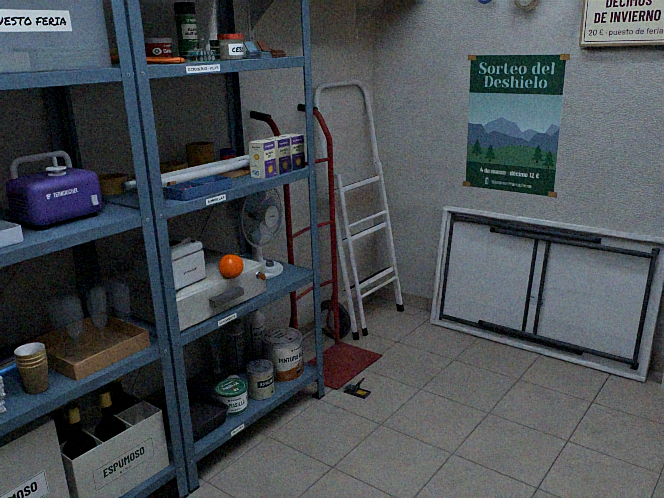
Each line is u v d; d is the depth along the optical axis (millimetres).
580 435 2231
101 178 1939
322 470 2090
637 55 2352
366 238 3308
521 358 2768
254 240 2294
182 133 2214
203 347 2486
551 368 2679
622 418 2322
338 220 2851
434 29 2819
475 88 2777
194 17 1991
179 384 1874
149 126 1627
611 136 2488
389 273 3369
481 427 2292
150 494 2004
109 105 1967
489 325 2899
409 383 2595
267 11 2439
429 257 3182
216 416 2081
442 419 2346
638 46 2342
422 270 3231
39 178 1537
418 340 2959
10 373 1667
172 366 1854
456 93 2840
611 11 2331
